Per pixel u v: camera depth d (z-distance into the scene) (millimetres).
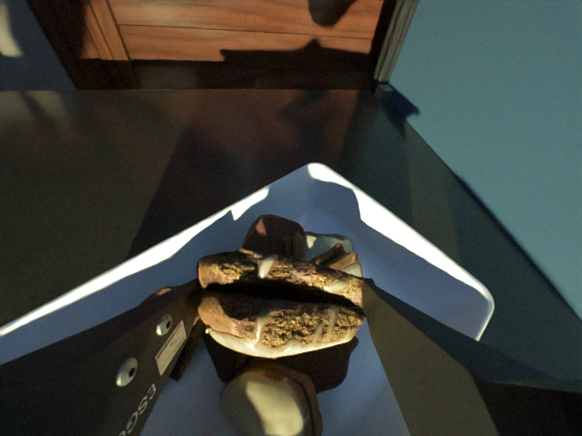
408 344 70
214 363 196
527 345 252
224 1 562
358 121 497
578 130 261
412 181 398
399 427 160
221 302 73
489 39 338
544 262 307
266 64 690
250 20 602
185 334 85
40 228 270
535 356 246
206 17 577
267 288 87
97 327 60
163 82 664
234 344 78
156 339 70
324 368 182
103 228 280
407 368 71
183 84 680
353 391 203
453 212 364
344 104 536
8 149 339
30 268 242
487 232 347
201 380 196
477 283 213
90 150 356
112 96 452
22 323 157
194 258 229
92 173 329
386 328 82
